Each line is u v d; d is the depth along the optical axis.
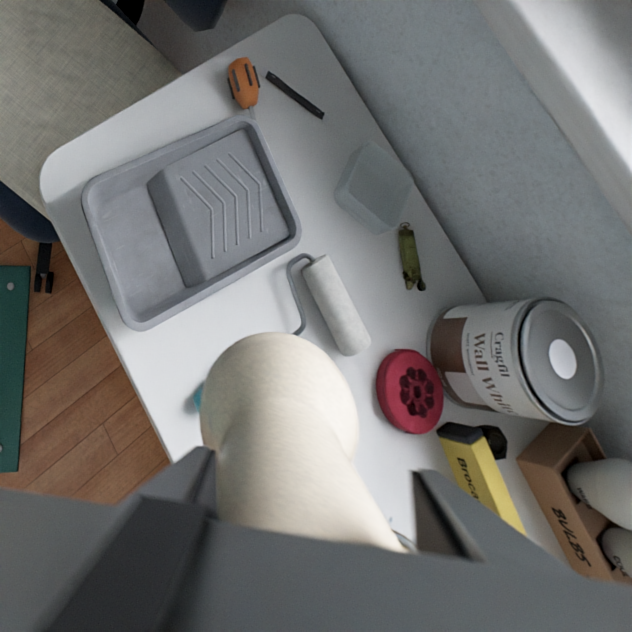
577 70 0.382
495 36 0.447
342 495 0.108
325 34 0.639
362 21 0.575
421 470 0.095
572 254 0.471
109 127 0.520
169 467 0.097
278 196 0.496
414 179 0.610
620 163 0.370
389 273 0.547
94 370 1.164
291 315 0.508
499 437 0.506
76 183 0.495
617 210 0.386
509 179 0.496
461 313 0.508
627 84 0.390
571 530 0.484
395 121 0.597
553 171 0.453
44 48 0.826
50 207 0.483
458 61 0.490
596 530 0.488
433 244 0.570
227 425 0.163
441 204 0.589
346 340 0.482
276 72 0.586
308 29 0.615
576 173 0.436
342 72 0.608
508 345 0.430
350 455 0.165
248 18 0.775
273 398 0.157
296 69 0.594
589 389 0.424
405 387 0.490
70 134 0.794
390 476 0.486
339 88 0.601
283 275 0.518
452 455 0.493
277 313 0.505
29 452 1.088
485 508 0.078
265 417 0.146
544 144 0.450
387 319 0.531
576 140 0.390
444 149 0.551
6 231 1.205
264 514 0.101
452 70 0.500
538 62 0.390
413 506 0.094
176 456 0.447
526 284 0.532
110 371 1.171
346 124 0.588
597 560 0.468
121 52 0.856
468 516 0.075
